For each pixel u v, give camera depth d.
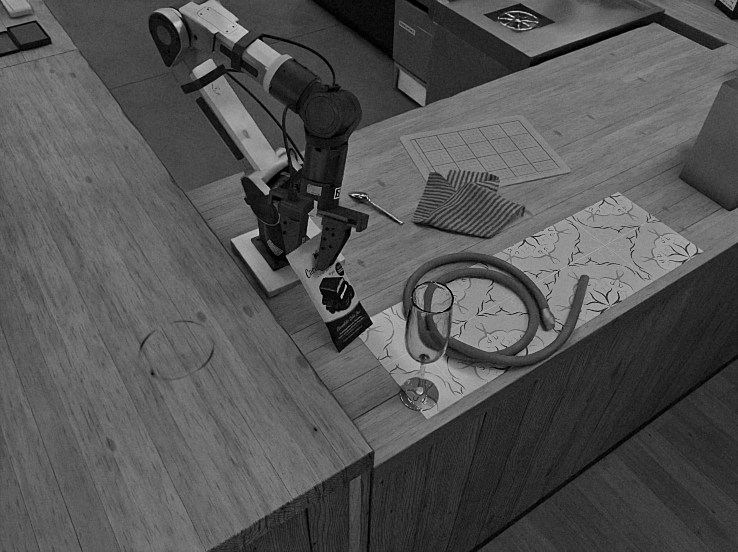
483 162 1.330
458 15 1.783
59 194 1.160
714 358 1.789
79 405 0.862
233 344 0.937
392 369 0.971
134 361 0.913
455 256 1.123
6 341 0.933
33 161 1.225
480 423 1.006
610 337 1.113
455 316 1.046
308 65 3.320
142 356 0.919
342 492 0.861
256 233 1.152
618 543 1.666
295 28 3.600
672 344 1.403
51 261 1.045
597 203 1.250
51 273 1.027
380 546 1.108
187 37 0.876
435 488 1.081
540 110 1.477
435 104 1.485
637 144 1.392
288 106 0.835
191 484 0.789
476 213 1.214
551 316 1.023
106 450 0.818
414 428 0.905
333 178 0.877
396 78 3.105
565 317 1.049
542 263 1.134
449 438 0.968
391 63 3.353
